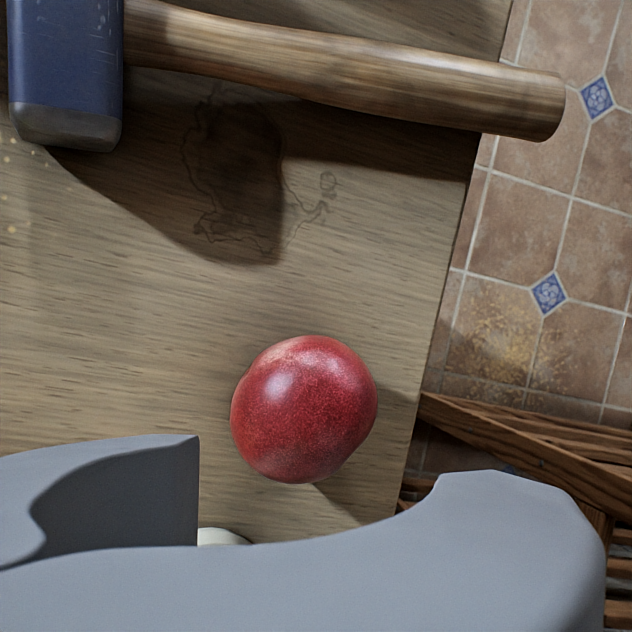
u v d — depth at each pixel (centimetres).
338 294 32.3
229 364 30.7
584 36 140.3
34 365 27.8
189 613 6.0
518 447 84.7
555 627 6.2
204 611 6.0
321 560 7.0
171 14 25.8
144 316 29.1
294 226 31.1
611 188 146.7
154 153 28.6
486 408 131.3
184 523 13.8
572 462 75.5
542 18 136.4
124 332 28.9
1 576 6.6
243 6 29.4
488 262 137.6
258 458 26.7
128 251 28.6
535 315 143.0
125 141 28.2
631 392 154.3
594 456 100.7
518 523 8.6
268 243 30.8
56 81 23.5
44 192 27.3
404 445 34.4
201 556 7.1
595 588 7.3
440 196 33.7
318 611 6.1
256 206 30.4
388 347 33.5
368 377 27.5
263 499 31.9
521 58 135.6
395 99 29.6
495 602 6.3
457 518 8.5
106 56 24.1
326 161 31.4
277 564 6.9
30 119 23.4
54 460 10.3
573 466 75.3
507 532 8.1
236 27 26.8
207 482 30.8
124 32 25.2
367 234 32.5
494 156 135.8
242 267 30.4
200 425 30.5
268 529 32.1
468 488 10.4
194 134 29.2
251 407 26.3
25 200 27.1
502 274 139.1
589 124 143.1
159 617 5.9
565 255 144.2
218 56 26.6
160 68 26.7
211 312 30.1
